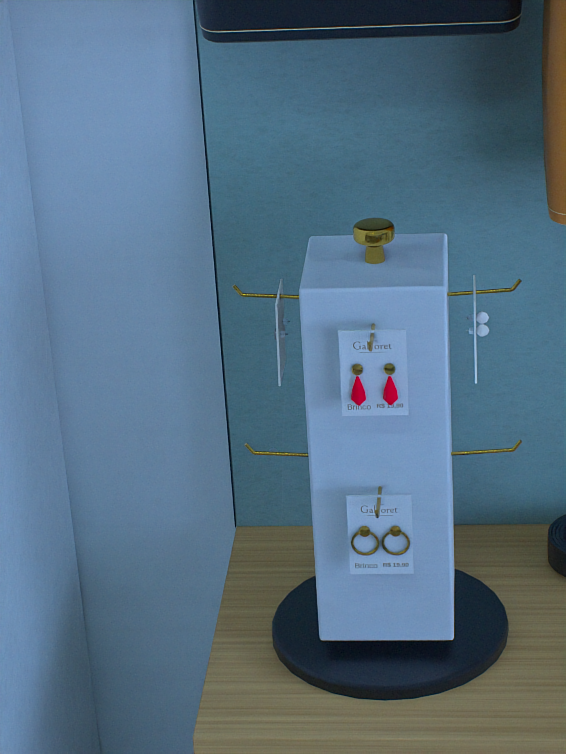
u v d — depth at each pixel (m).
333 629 1.544
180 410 1.746
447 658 1.541
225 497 1.783
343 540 1.506
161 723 1.905
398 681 1.517
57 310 1.711
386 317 1.417
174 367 1.727
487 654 1.545
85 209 1.666
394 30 1.458
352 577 1.520
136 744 1.920
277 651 1.579
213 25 1.465
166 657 1.869
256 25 1.463
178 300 1.697
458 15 1.446
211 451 1.762
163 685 1.885
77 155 1.644
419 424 1.454
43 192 1.662
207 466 1.770
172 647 1.863
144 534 1.809
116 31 1.592
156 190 1.652
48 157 1.647
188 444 1.761
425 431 1.456
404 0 1.439
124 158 1.642
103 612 1.852
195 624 1.849
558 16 1.398
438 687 1.517
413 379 1.438
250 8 1.453
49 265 1.692
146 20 1.586
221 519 1.794
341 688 1.523
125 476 1.782
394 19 1.451
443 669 1.528
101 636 1.865
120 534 1.811
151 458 1.771
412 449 1.464
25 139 1.641
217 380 1.729
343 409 1.429
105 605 1.848
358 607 1.532
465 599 1.617
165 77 1.606
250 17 1.458
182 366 1.726
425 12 1.445
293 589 1.651
